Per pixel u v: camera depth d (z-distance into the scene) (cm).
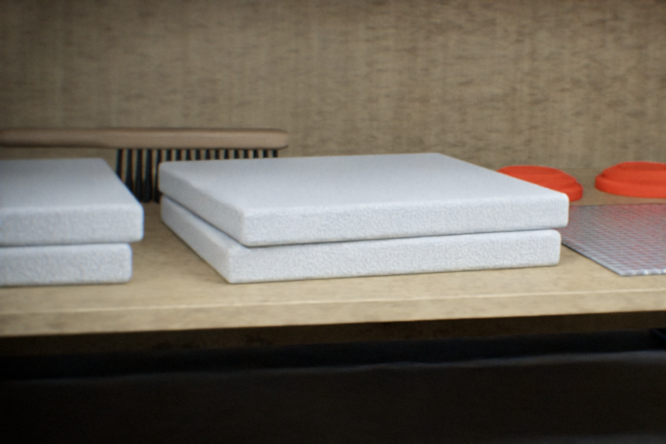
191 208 125.1
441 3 176.6
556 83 182.7
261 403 166.7
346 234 115.8
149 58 168.3
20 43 163.9
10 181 121.1
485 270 121.7
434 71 178.0
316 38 173.2
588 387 177.0
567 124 184.1
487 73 179.9
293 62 173.0
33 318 104.1
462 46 178.4
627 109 186.0
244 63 171.4
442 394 172.4
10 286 110.3
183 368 179.0
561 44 181.8
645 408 169.6
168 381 173.5
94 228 111.5
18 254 109.8
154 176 162.8
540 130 183.3
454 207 119.4
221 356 184.6
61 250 110.7
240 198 116.8
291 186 123.2
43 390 168.3
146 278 114.8
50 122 166.6
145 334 174.5
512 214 121.8
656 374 183.3
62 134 143.8
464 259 120.4
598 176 165.2
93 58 166.5
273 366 181.2
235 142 146.1
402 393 172.3
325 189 122.3
